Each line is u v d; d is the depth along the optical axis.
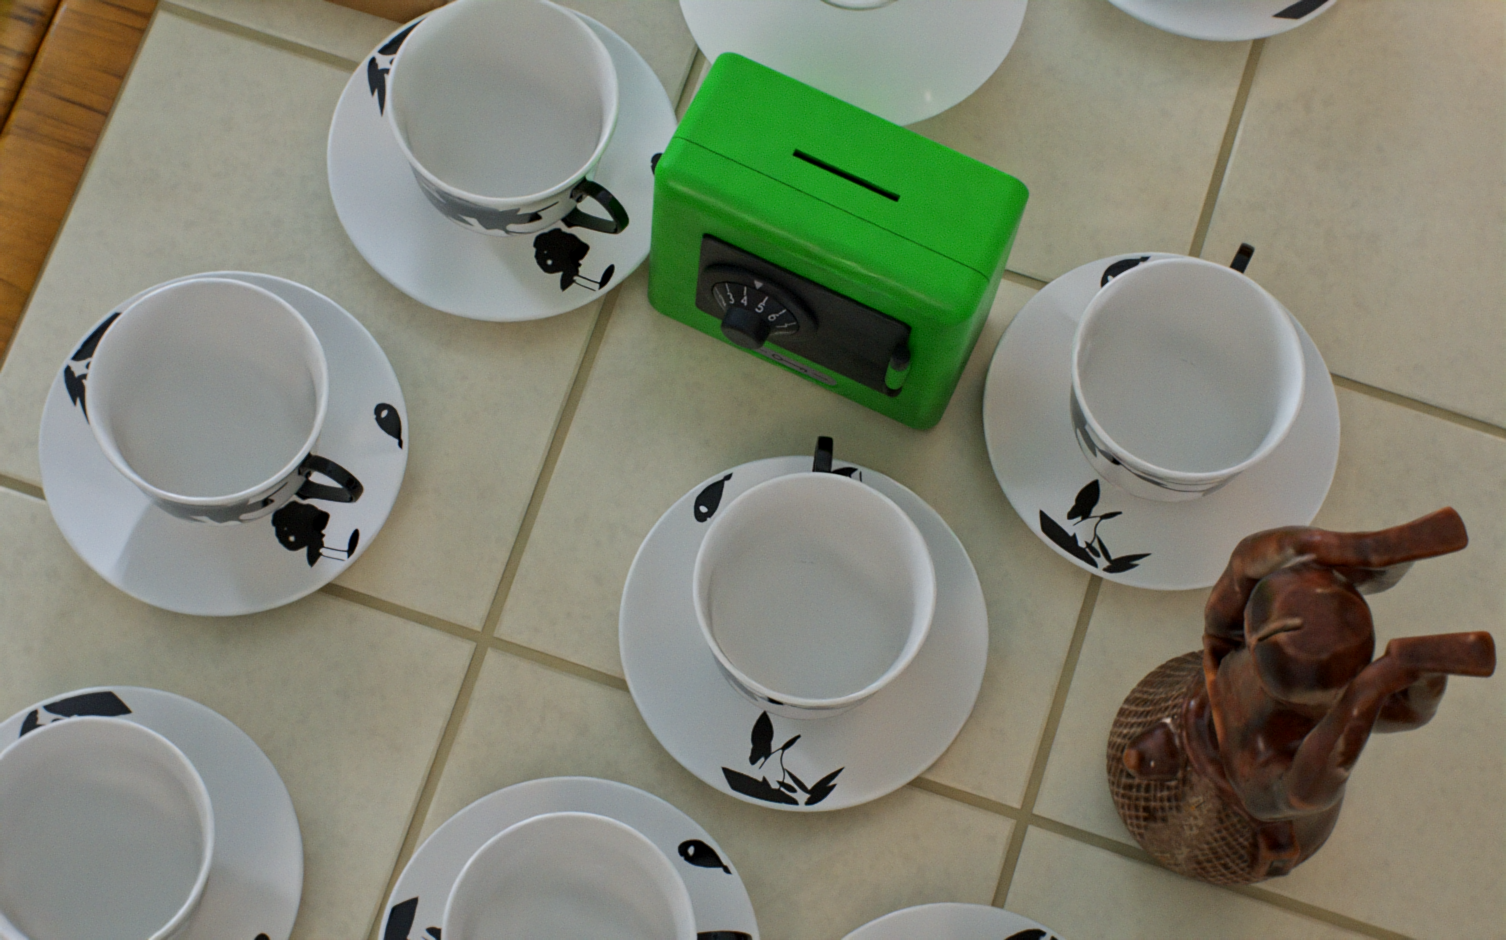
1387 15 1.232
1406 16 1.232
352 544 1.119
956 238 1.059
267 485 1.068
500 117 1.185
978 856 1.113
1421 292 1.193
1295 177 1.206
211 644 1.123
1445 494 1.167
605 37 1.189
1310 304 1.189
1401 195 1.206
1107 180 1.202
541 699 1.123
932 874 1.110
